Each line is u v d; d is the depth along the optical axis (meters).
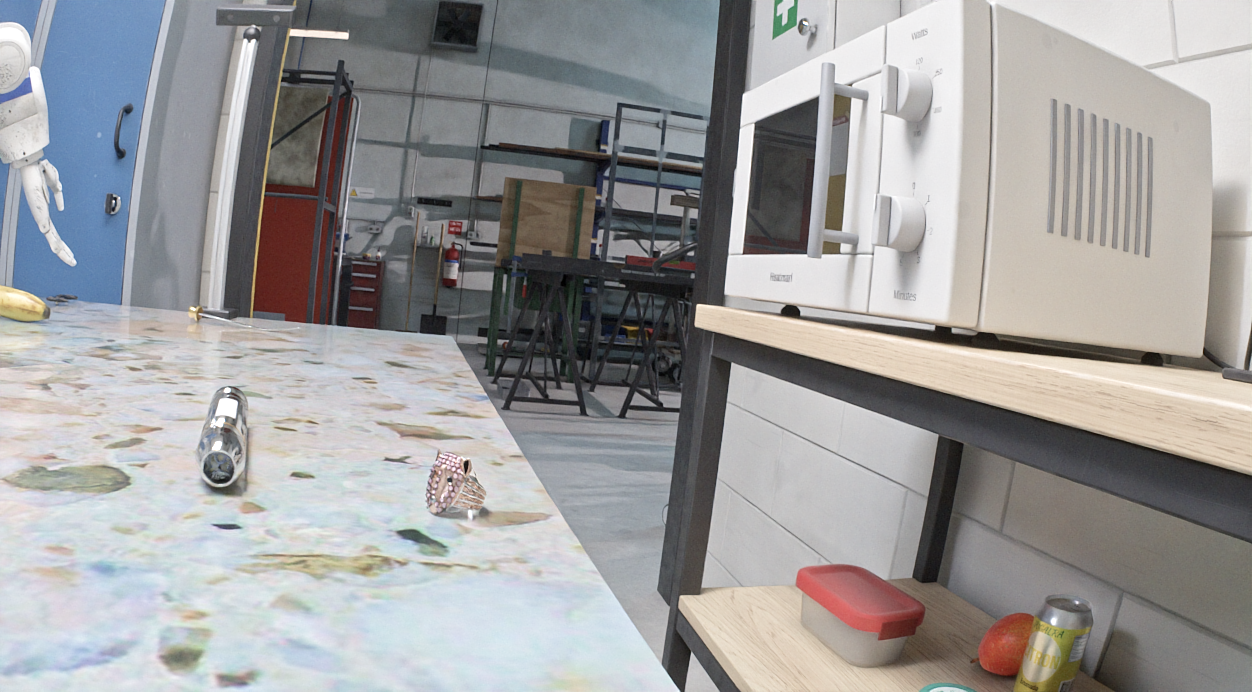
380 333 1.092
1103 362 0.533
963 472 1.065
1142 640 0.668
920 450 1.182
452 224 8.793
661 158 6.630
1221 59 0.616
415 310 8.776
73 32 1.256
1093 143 0.533
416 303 8.773
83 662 0.152
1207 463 0.273
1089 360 0.541
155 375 0.547
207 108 1.676
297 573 0.245
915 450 1.196
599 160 8.719
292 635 0.200
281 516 0.298
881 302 0.599
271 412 0.488
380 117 8.528
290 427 0.455
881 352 0.555
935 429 0.498
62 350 0.581
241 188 1.821
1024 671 0.662
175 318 0.957
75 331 0.704
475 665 0.203
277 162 4.749
